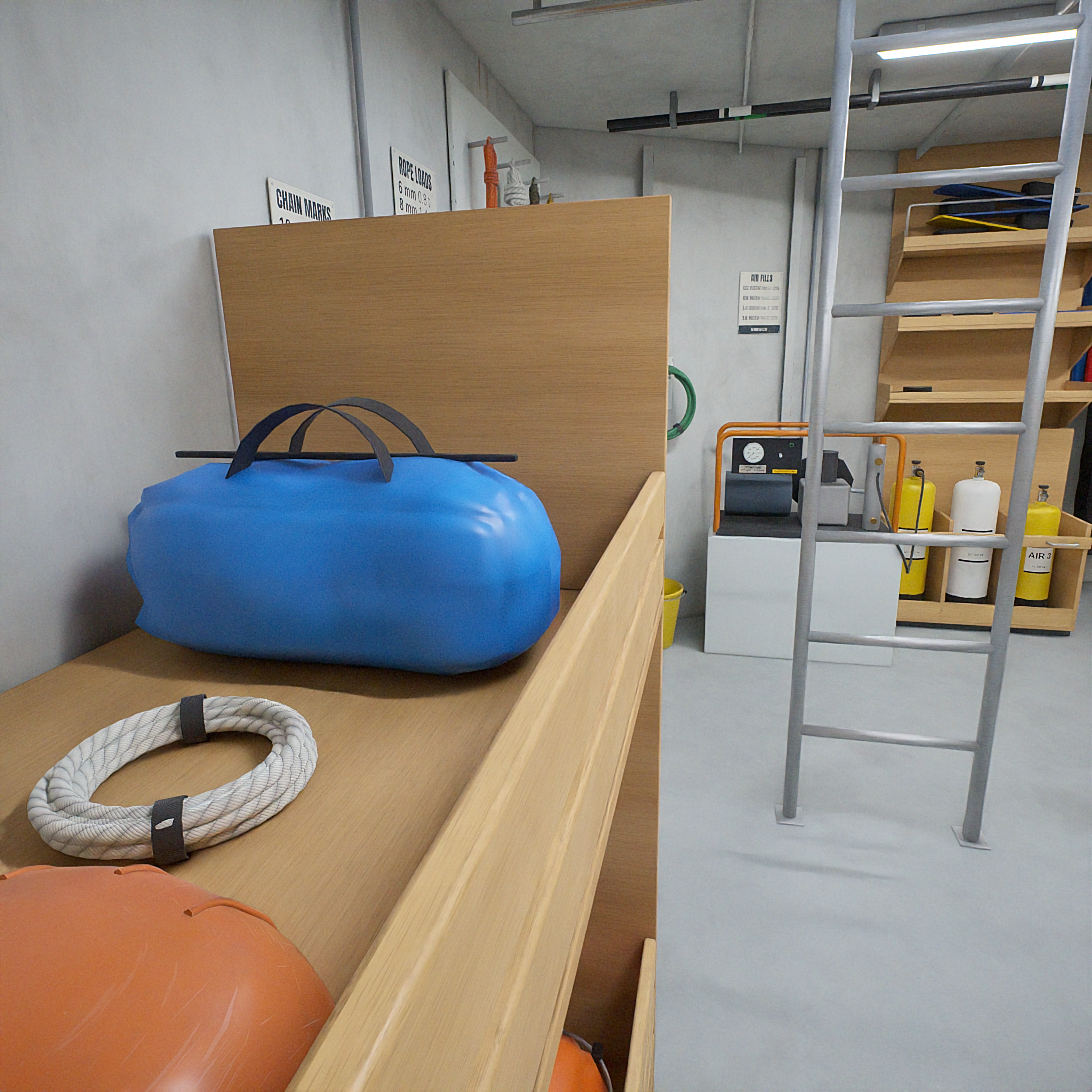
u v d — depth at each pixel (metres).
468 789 0.251
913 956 1.463
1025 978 1.406
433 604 0.653
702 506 3.260
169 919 0.268
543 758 0.299
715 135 2.814
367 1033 0.161
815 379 1.621
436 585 0.647
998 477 3.184
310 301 0.978
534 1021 0.301
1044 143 2.947
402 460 0.713
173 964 0.248
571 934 0.379
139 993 0.235
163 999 0.235
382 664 0.698
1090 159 2.924
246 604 0.683
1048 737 2.265
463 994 0.209
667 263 0.858
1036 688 2.590
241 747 0.605
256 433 0.721
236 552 0.678
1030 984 1.392
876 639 1.733
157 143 0.905
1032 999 1.360
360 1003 0.168
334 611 0.681
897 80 2.279
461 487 0.668
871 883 1.665
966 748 1.743
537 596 0.695
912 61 2.130
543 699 0.315
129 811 0.466
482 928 0.225
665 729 2.367
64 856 0.475
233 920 0.282
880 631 2.766
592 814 0.435
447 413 0.971
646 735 1.017
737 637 2.909
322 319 0.981
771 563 2.803
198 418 0.995
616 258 0.870
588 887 0.437
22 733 0.636
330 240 0.950
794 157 3.021
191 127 0.961
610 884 1.094
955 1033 1.297
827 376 1.617
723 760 2.180
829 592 2.776
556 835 0.363
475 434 0.968
